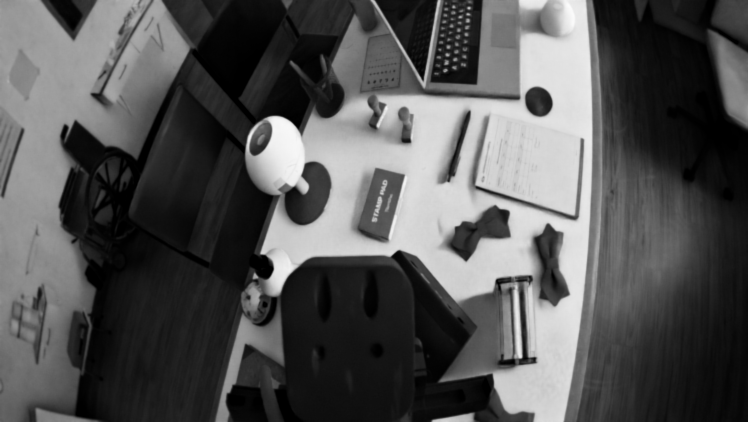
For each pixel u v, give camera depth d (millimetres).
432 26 714
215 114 2073
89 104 1516
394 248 576
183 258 1672
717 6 786
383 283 99
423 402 171
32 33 878
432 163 619
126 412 1372
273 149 490
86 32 1356
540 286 490
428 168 617
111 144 1780
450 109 654
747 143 1047
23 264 987
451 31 712
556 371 435
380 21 811
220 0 1678
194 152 884
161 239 790
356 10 747
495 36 679
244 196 1046
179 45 2286
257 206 1014
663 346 934
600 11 1584
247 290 560
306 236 629
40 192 1148
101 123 1656
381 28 799
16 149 896
